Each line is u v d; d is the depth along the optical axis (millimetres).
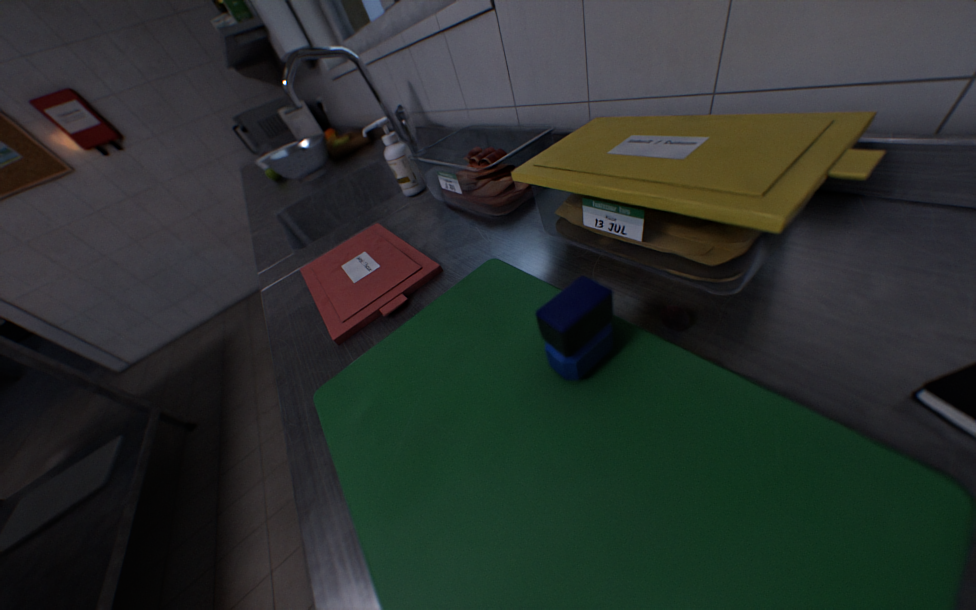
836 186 337
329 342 416
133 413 1956
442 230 559
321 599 210
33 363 1226
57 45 1691
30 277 1958
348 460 259
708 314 279
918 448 178
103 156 1940
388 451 254
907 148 285
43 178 1828
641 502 182
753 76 355
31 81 1688
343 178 1095
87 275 2102
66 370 1294
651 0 384
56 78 1730
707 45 369
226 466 1433
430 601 178
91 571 989
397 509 219
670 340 272
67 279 2055
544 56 542
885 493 156
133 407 1482
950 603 129
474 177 585
